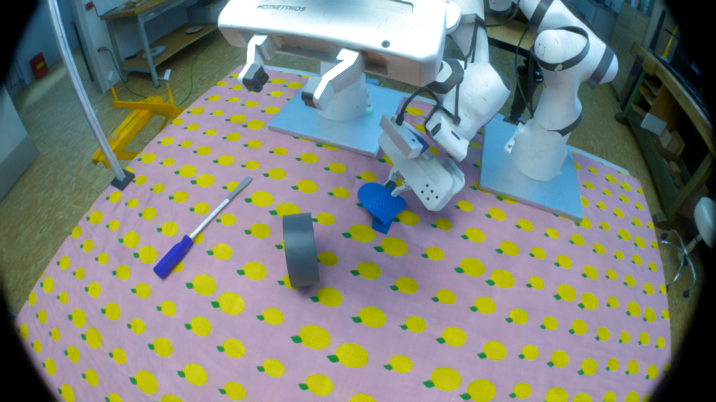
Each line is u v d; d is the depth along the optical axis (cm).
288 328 51.4
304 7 23.0
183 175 74.4
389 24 20.9
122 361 42.3
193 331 49.1
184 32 282.7
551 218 69.1
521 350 48.2
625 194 75.9
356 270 59.8
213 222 65.5
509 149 81.3
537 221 68.5
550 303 54.2
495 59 300.8
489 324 52.2
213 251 60.7
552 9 55.6
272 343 49.3
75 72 46.7
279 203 69.8
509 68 289.3
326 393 44.0
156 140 83.6
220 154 79.8
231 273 57.8
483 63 52.8
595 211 70.9
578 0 398.0
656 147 178.7
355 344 50.1
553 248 63.3
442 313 54.0
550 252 62.6
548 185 74.2
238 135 85.0
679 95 139.0
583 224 67.9
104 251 57.6
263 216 67.3
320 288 57.0
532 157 73.2
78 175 170.2
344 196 71.8
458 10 22.1
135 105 137.3
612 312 51.0
